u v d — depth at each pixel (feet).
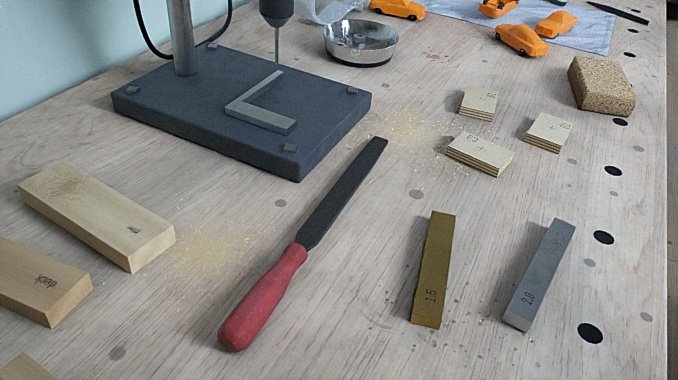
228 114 1.764
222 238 1.427
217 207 1.524
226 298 1.270
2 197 1.485
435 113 2.051
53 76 2.049
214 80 1.951
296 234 1.411
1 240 1.281
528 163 1.829
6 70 1.868
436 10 2.950
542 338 1.250
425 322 1.240
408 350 1.195
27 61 1.928
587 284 1.400
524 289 1.307
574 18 2.828
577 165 1.843
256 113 1.736
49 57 2.005
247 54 2.146
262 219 1.499
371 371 1.146
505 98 2.196
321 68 2.280
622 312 1.333
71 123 1.801
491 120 2.026
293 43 2.461
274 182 1.635
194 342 1.168
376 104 2.070
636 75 2.483
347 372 1.139
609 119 2.124
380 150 1.786
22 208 1.457
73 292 1.195
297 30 2.585
